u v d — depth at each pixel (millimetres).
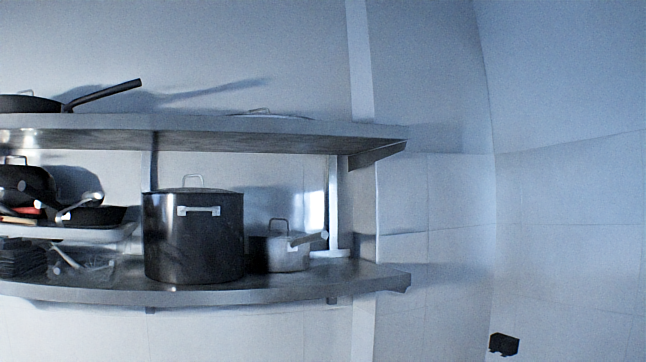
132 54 1354
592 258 982
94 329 1209
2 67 1196
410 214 1383
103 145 1142
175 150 1299
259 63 1486
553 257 1168
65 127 845
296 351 1408
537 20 1237
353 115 1553
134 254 1253
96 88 1306
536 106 1292
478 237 1470
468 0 1606
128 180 1307
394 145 1175
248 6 1497
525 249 1321
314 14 1573
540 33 1232
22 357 1100
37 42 1247
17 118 808
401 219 1371
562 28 1114
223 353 1332
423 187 1410
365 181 1436
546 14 1183
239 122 967
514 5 1353
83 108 1286
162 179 1342
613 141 923
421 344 1353
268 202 1438
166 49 1391
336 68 1574
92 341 1200
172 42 1400
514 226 1397
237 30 1474
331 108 1549
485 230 1485
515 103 1409
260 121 982
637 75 802
